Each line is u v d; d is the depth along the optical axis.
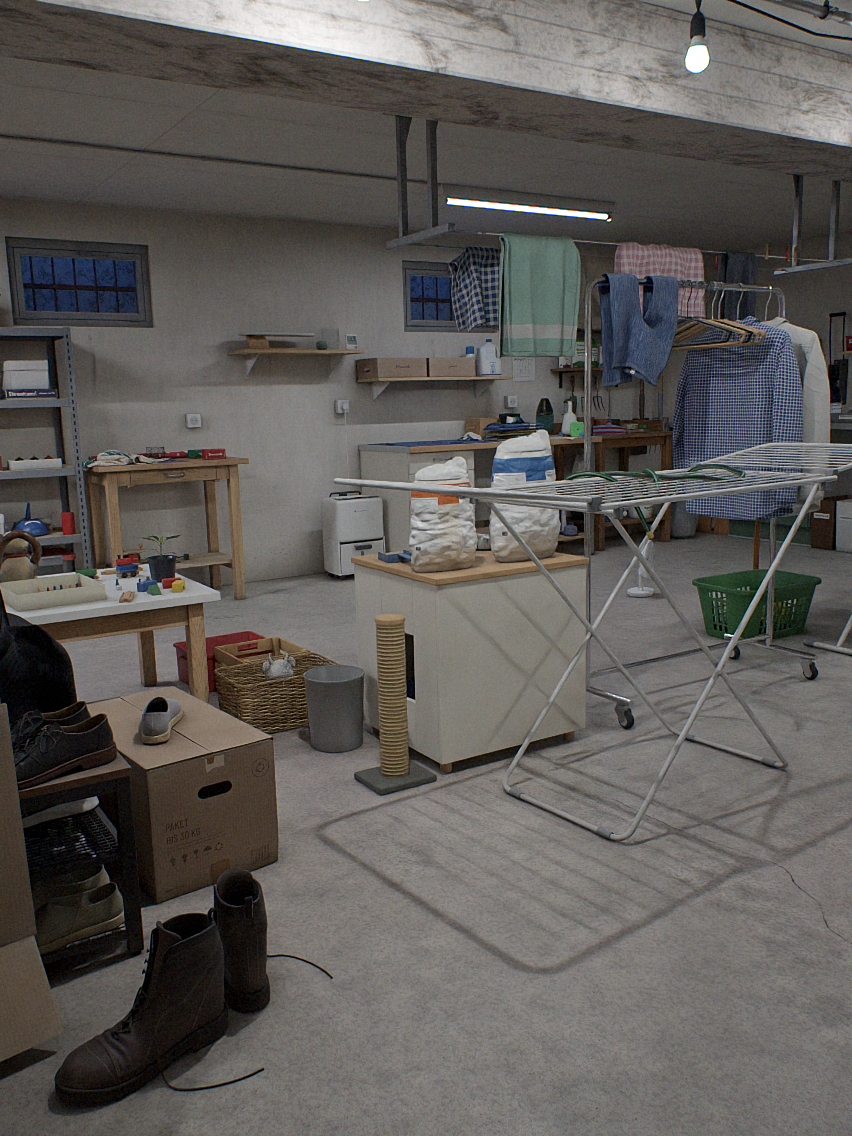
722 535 7.934
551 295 4.080
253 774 2.401
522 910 2.215
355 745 3.269
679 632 4.752
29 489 5.625
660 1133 1.536
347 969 2.003
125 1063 1.655
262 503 6.397
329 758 3.194
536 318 4.102
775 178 5.373
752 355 3.634
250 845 2.420
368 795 2.885
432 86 2.692
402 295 6.734
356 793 2.902
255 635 4.263
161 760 2.279
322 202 5.691
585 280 4.600
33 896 2.098
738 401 3.726
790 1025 1.789
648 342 3.431
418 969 1.996
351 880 2.375
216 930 1.777
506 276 3.948
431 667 2.989
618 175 5.197
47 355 5.578
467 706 3.023
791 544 7.375
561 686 2.988
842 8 2.998
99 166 4.706
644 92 2.947
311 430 6.511
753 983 1.919
